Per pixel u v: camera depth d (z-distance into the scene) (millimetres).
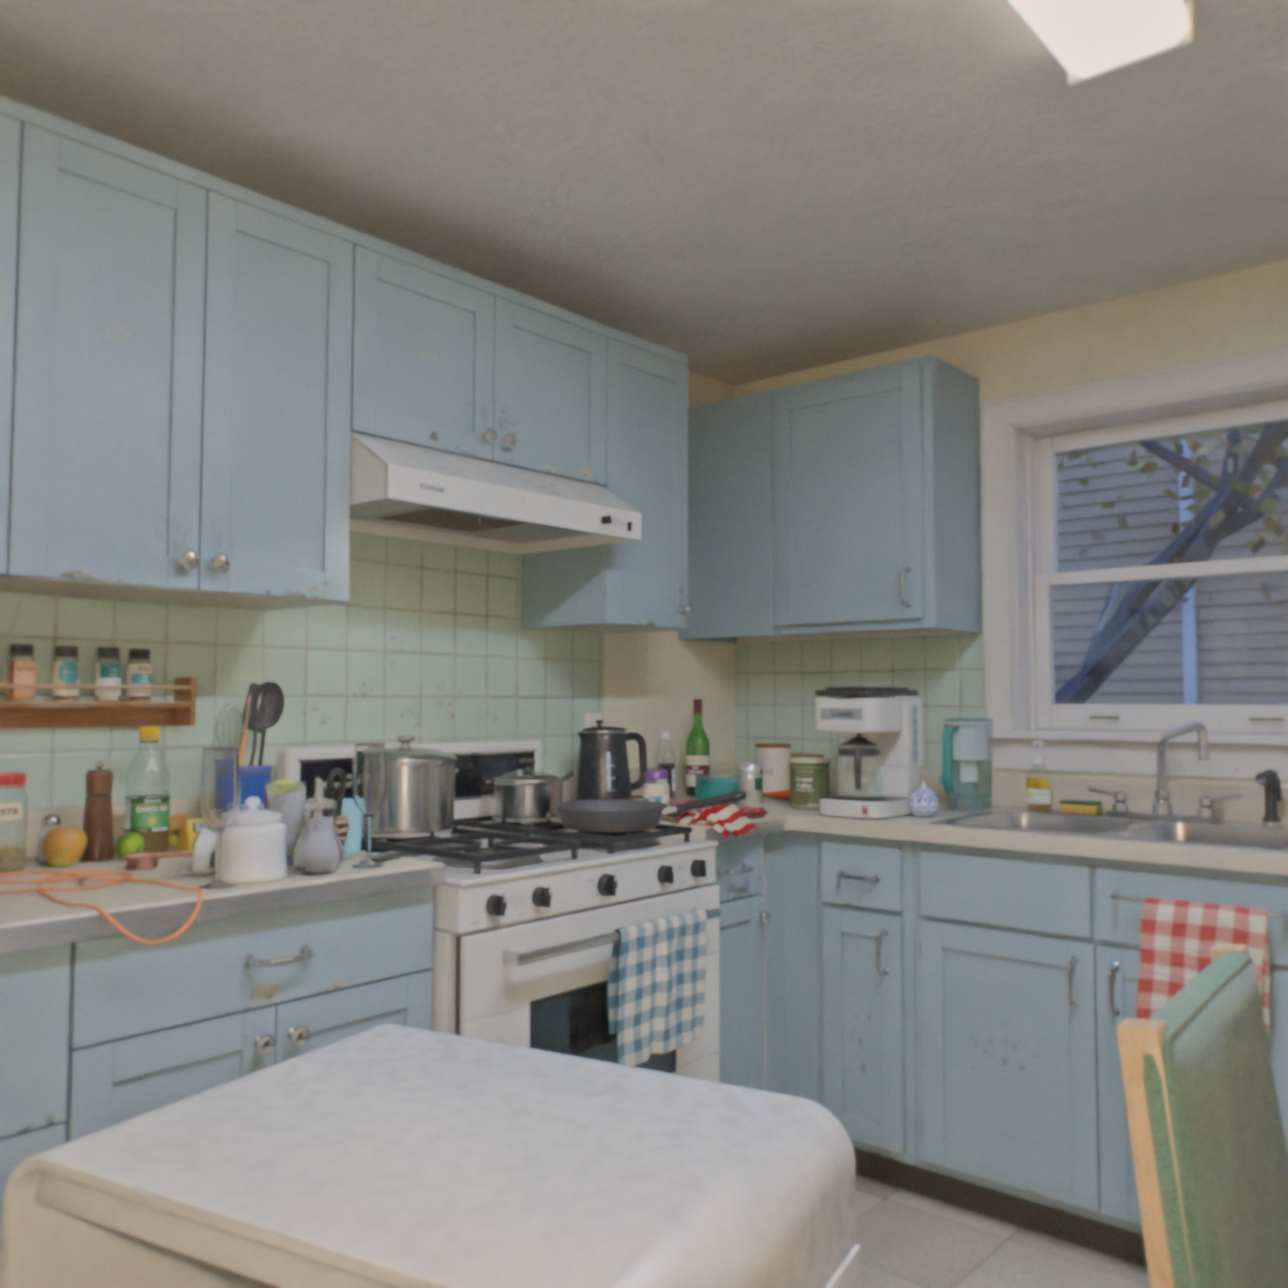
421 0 1710
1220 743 2714
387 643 2677
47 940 1482
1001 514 3141
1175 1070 956
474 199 2387
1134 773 2875
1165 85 1942
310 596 2160
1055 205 2412
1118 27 1666
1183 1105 953
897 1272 2329
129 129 2097
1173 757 2814
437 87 1952
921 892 2622
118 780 2182
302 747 2420
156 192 1953
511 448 2575
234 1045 1709
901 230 2541
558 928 2136
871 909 2729
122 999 1582
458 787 2706
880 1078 2681
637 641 3379
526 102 2000
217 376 2028
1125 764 2890
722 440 3437
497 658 2943
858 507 3099
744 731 3706
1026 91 1962
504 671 2960
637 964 2205
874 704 2731
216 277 2033
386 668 2673
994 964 2507
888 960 2671
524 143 2147
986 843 2501
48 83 1941
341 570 2215
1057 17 1642
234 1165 772
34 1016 1494
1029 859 2476
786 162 2221
